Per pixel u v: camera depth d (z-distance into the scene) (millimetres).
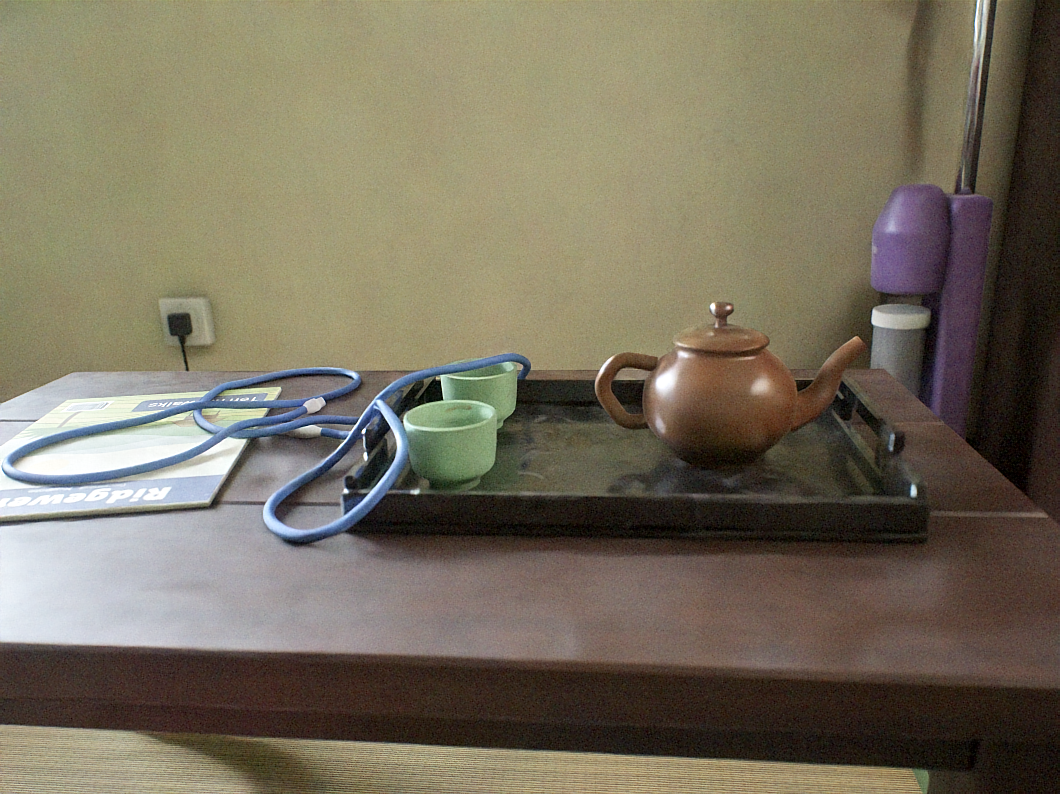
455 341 1454
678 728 440
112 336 1522
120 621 440
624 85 1296
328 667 406
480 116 1333
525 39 1291
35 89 1397
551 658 396
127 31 1352
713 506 497
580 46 1285
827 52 1251
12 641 426
